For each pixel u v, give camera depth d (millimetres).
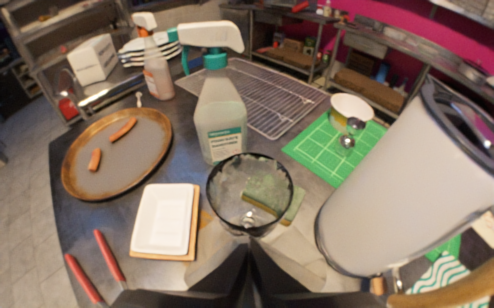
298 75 2624
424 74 1219
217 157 352
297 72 2695
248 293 116
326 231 245
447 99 123
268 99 551
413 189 116
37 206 1215
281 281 65
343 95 468
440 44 1291
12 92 2218
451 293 84
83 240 274
